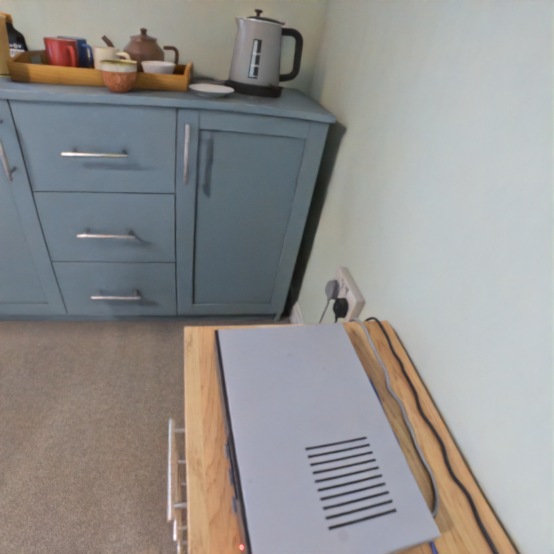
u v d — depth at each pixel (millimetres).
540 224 387
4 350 1078
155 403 1040
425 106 602
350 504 364
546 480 369
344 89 949
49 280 1062
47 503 760
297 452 410
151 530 755
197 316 1336
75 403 984
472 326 501
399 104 686
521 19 402
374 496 374
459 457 478
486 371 467
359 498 371
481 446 464
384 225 764
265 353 533
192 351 576
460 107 514
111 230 992
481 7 460
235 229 1082
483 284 481
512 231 429
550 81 368
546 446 370
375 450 424
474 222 499
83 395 1011
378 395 551
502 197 444
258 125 873
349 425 451
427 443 493
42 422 915
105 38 884
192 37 1051
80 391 1020
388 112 730
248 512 344
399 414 531
